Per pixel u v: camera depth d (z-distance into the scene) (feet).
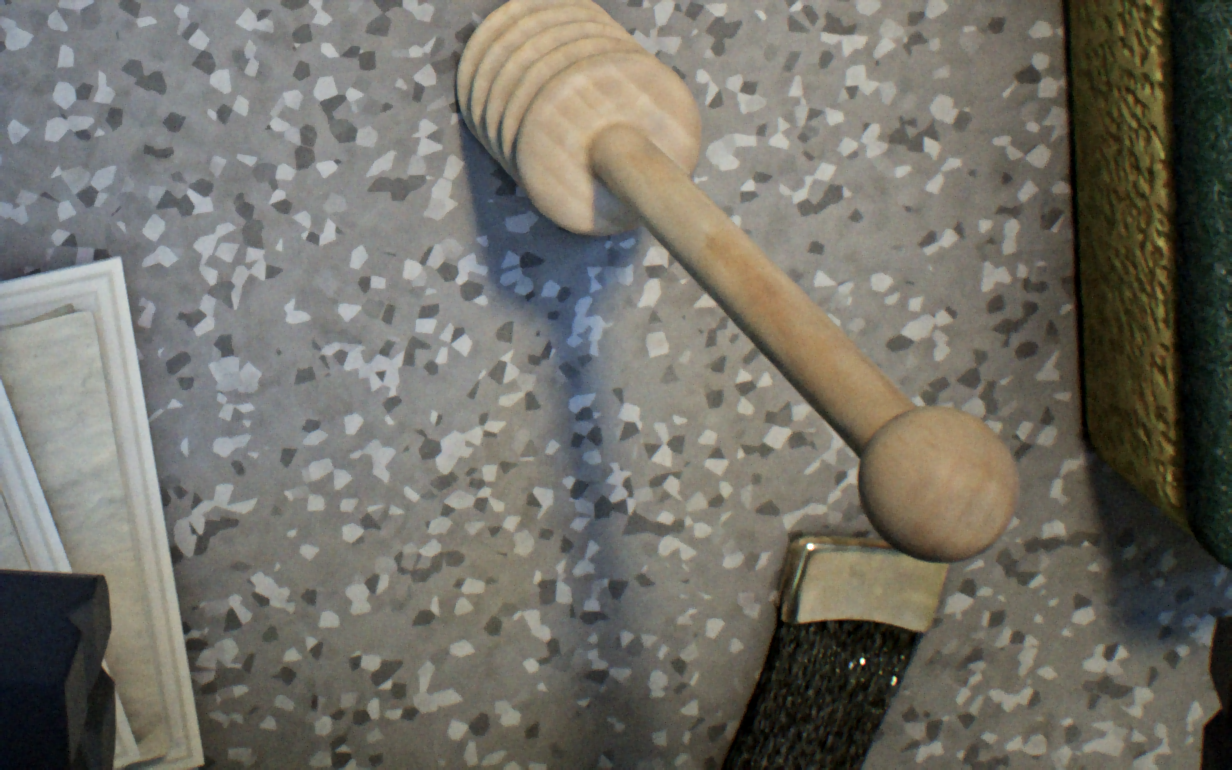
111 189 1.037
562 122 0.971
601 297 1.093
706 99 1.077
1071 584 1.179
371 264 1.068
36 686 0.622
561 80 0.970
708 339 1.108
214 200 1.047
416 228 1.067
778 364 0.814
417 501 1.102
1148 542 1.181
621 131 0.966
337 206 1.058
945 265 1.121
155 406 1.067
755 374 1.117
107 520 1.054
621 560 1.130
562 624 1.133
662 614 1.142
